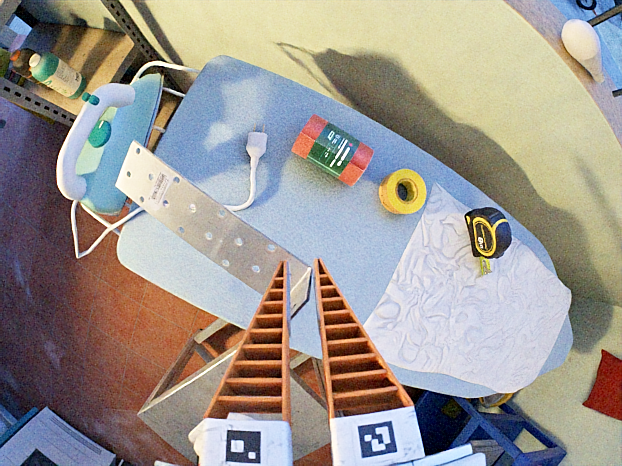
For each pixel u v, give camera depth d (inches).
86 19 20.04
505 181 22.92
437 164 16.01
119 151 12.35
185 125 14.17
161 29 21.40
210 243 7.17
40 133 41.22
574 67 7.64
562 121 11.21
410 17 11.38
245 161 14.72
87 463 37.03
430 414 49.36
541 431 31.50
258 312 5.24
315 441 24.53
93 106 9.51
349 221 15.57
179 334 48.53
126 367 47.43
